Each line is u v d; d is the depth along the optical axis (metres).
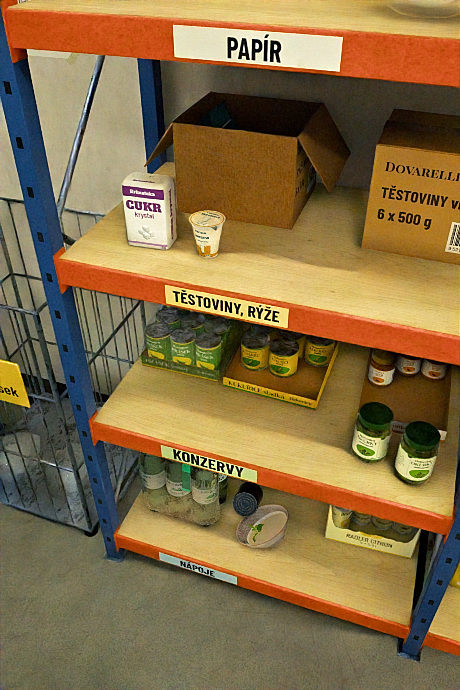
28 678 1.692
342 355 1.799
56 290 1.320
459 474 1.858
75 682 1.685
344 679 1.692
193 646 1.766
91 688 1.672
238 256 1.278
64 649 1.757
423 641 1.680
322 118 1.382
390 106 1.457
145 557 1.997
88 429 1.596
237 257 1.275
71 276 1.282
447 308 1.128
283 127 1.485
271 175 1.309
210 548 1.868
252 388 1.652
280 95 1.529
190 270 1.234
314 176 1.514
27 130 1.096
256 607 1.861
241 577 1.797
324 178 1.284
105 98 1.696
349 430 1.559
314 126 1.327
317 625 1.816
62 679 1.691
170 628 1.808
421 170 1.163
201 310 1.216
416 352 1.105
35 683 1.682
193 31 0.892
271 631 1.801
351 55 0.841
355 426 1.441
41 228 1.226
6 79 1.045
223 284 1.192
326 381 1.708
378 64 0.836
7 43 1.003
